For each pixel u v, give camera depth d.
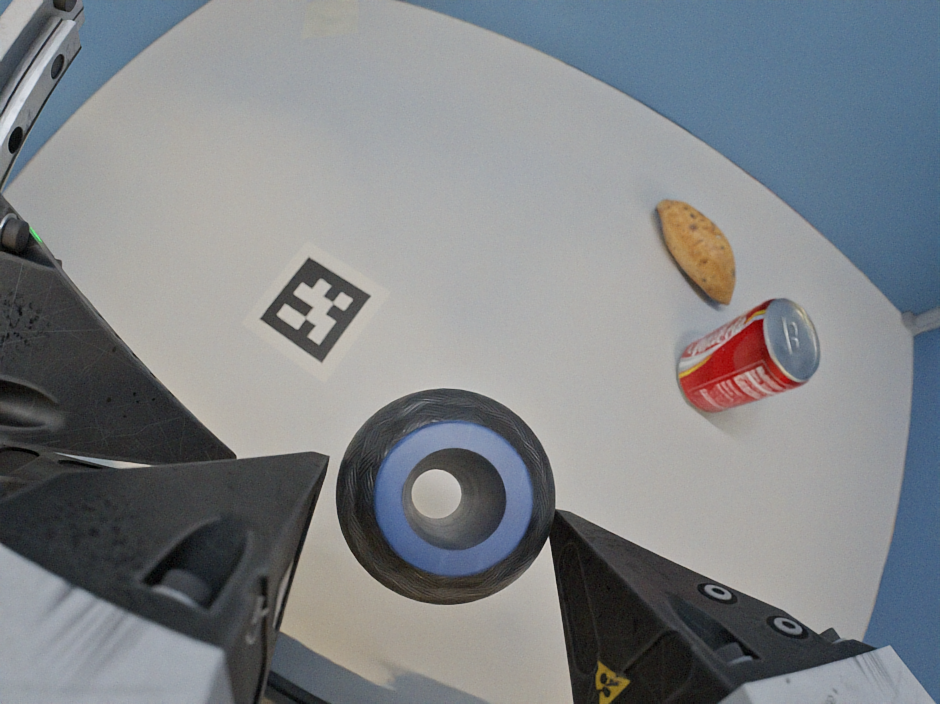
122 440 0.064
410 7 0.464
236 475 0.062
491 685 0.272
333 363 0.325
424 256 0.360
